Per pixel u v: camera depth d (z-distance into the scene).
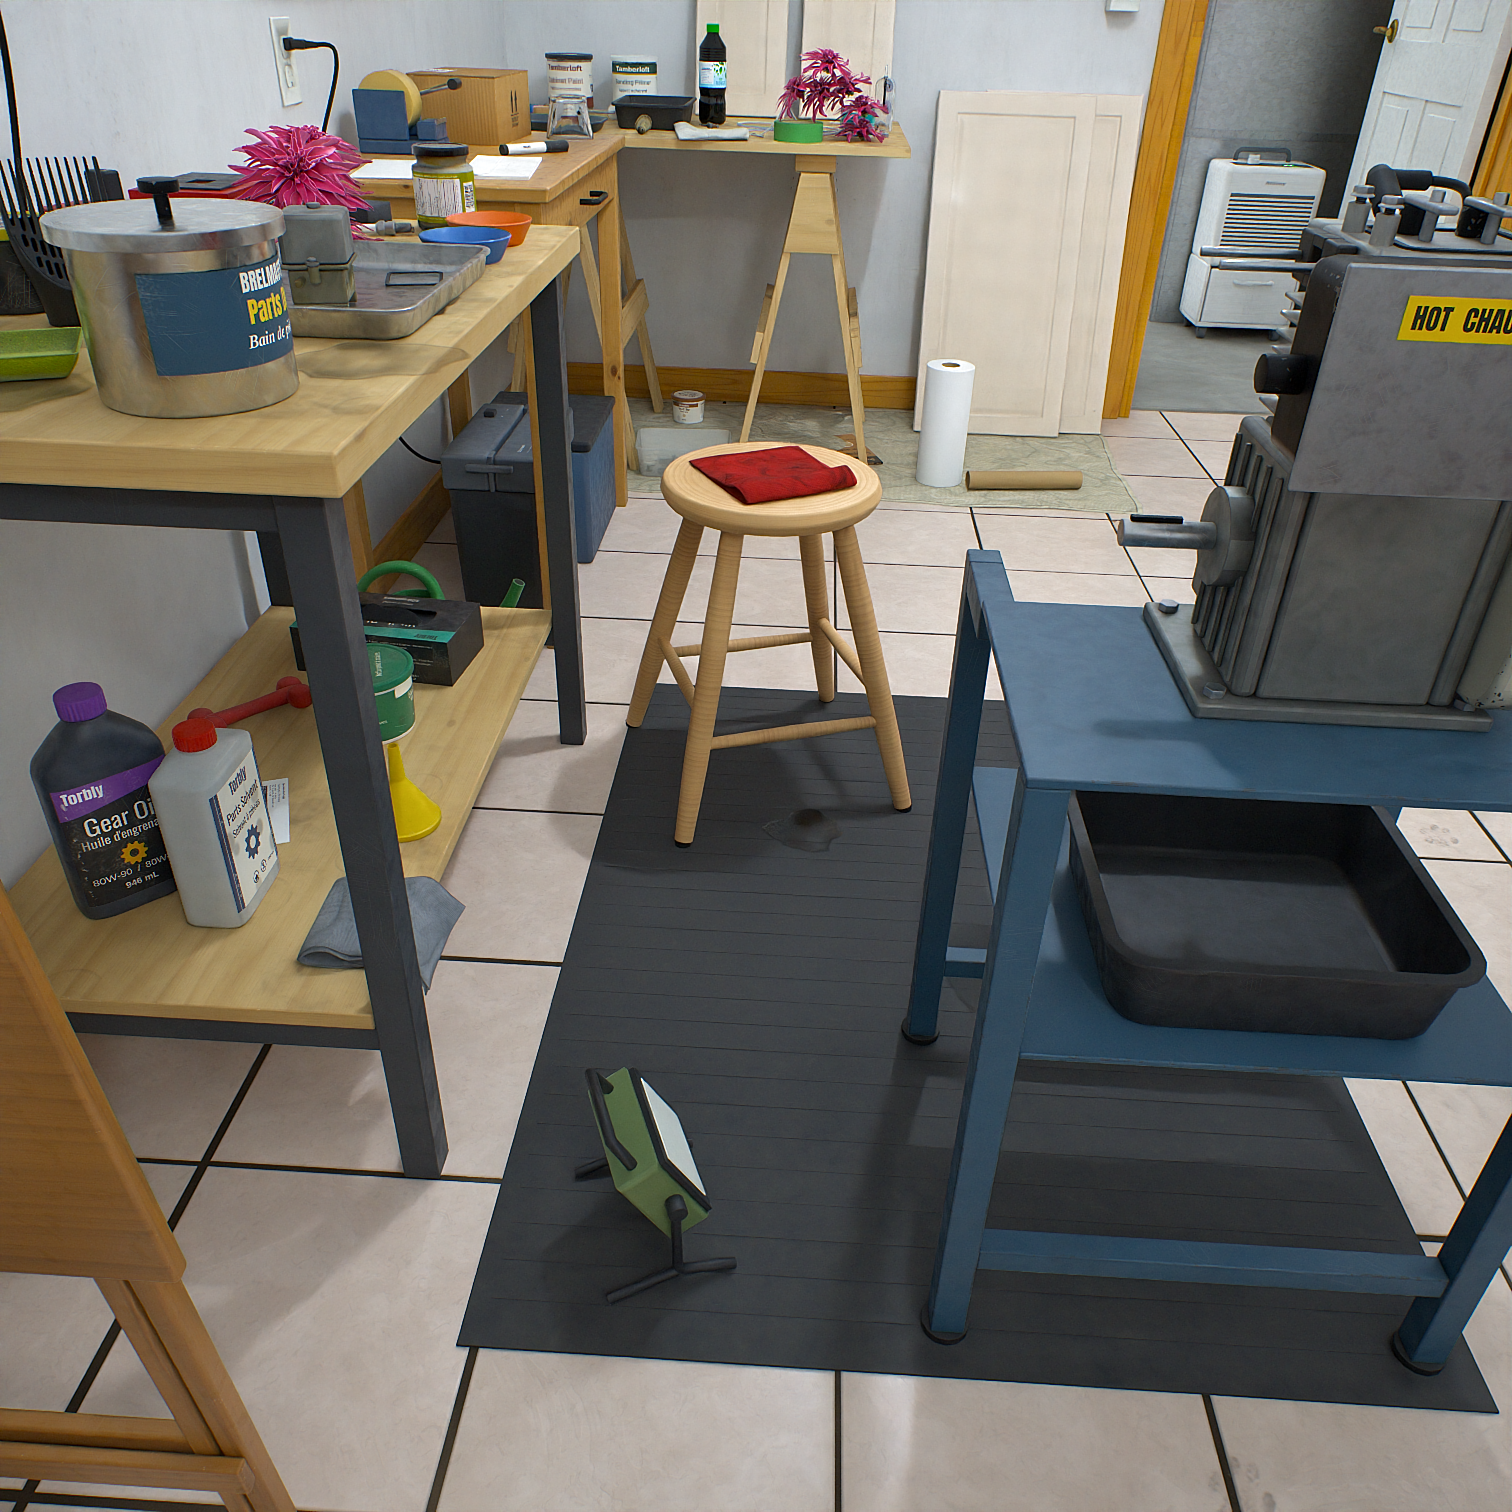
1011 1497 0.967
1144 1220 1.186
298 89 1.862
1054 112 3.036
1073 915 1.021
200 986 1.119
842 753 1.897
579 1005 1.413
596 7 3.007
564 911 1.560
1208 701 0.824
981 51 3.016
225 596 1.721
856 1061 1.351
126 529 1.461
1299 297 0.786
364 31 2.127
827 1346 1.066
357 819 0.973
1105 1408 1.030
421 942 1.181
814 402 3.485
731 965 1.478
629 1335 1.070
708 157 3.174
